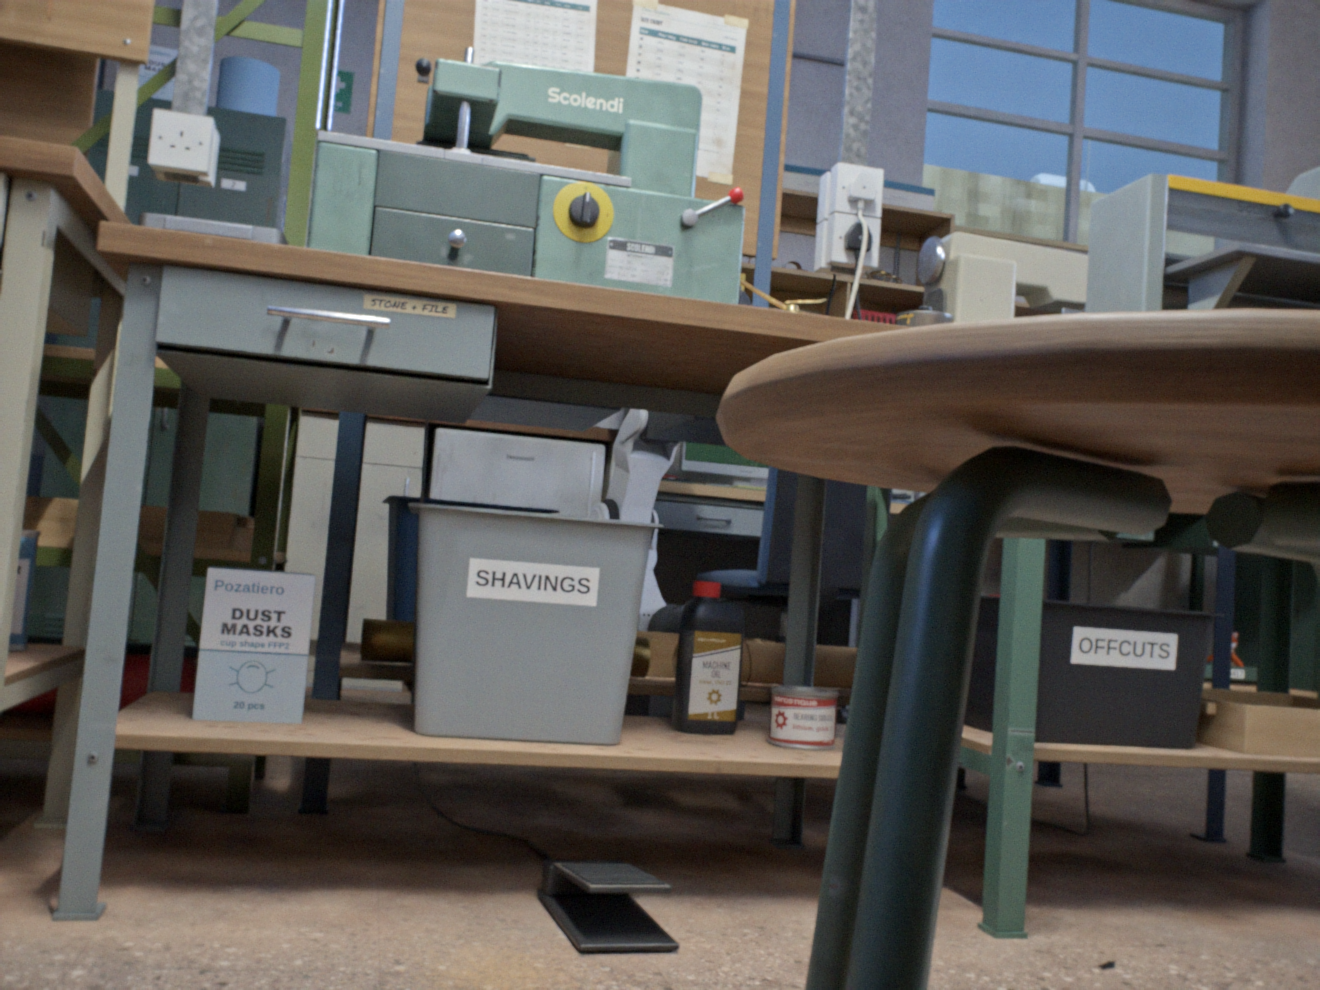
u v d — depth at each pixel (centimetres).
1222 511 44.2
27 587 168.3
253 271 141.5
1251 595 507.5
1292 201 192.9
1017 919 159.0
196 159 191.9
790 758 165.3
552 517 159.8
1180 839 238.6
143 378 140.8
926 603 33.0
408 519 223.6
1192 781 324.8
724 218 164.2
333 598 203.2
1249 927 173.9
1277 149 538.9
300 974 124.5
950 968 143.6
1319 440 31.5
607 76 182.9
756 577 373.0
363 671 204.2
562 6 215.4
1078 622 172.4
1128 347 27.9
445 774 247.1
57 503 195.0
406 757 149.7
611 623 162.7
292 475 234.2
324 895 153.7
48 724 195.5
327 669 202.4
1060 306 279.9
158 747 143.3
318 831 188.3
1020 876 159.4
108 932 132.9
